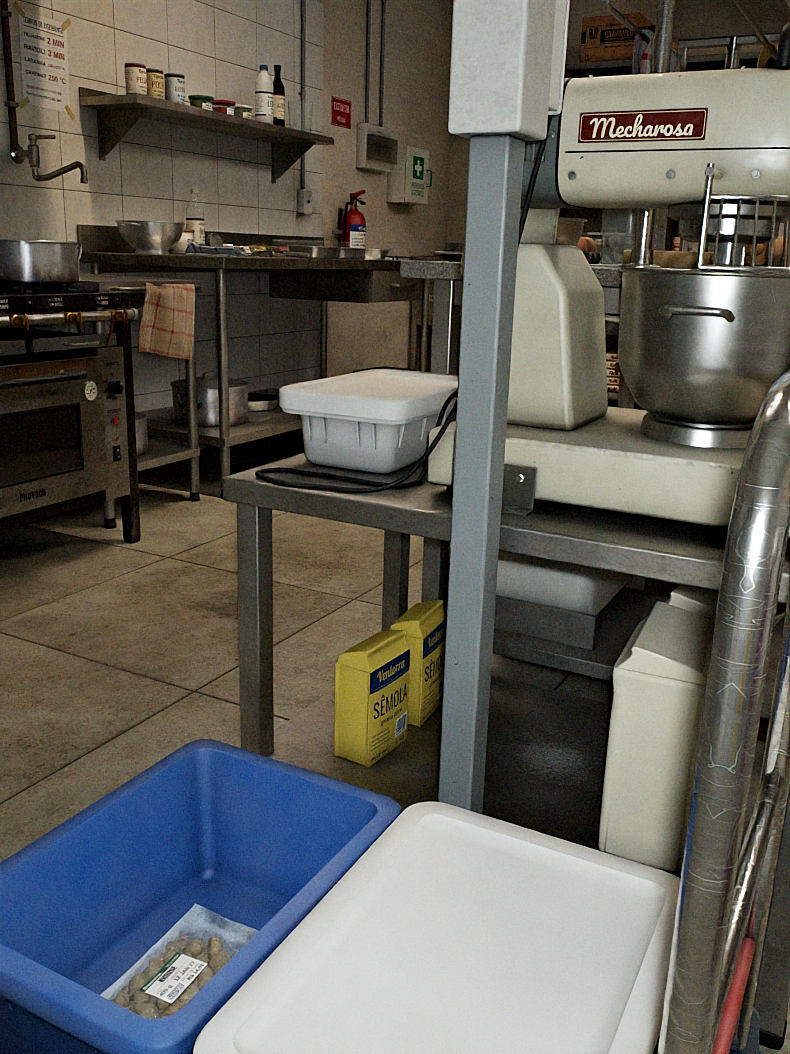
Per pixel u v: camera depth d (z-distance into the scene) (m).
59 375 2.528
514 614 1.820
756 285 1.075
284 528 3.203
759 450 0.414
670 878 0.915
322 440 1.394
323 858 1.089
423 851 0.957
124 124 3.530
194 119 3.758
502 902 0.885
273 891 1.134
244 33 4.224
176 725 1.864
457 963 0.807
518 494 1.198
